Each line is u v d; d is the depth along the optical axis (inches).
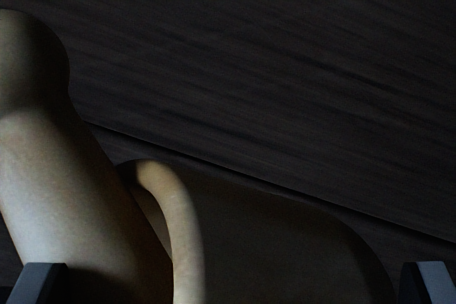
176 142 10.22
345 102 9.65
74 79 9.45
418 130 9.97
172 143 10.23
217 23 8.81
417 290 4.90
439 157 10.33
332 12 8.66
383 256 11.99
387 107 9.69
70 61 9.25
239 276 4.95
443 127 9.92
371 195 10.92
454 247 11.88
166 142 10.22
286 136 10.10
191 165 10.56
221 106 9.74
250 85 9.48
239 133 10.08
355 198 10.97
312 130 10.01
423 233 11.73
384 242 11.72
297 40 8.96
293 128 9.99
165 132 10.09
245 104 9.71
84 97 9.67
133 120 9.94
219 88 9.52
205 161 10.65
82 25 8.85
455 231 11.50
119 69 9.33
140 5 8.64
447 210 11.14
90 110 9.83
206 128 10.02
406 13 8.63
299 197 11.05
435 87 9.43
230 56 9.15
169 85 9.50
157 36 8.96
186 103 9.71
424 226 11.42
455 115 9.76
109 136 10.21
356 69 9.25
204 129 10.04
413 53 9.05
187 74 9.37
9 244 11.96
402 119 9.84
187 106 9.75
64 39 9.00
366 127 9.95
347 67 9.24
